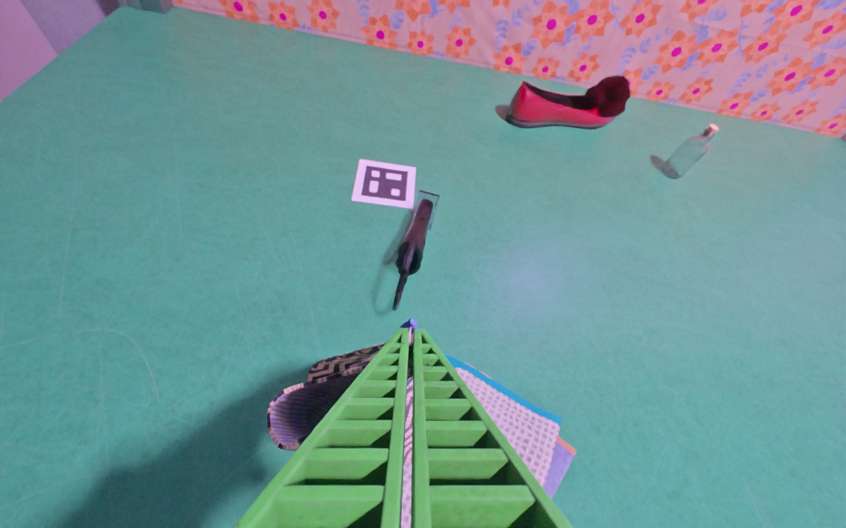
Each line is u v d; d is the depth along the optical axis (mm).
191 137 503
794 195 696
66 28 753
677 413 398
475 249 480
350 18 694
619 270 504
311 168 510
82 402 308
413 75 698
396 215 489
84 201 417
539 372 397
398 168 542
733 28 689
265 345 361
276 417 154
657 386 413
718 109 830
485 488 61
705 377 431
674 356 440
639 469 358
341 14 689
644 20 682
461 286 443
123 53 581
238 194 462
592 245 522
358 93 632
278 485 60
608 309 462
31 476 276
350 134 567
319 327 382
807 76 761
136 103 522
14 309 340
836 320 524
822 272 580
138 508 276
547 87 765
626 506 337
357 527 59
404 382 99
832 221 668
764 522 350
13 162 430
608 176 624
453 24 698
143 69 567
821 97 799
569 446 351
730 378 436
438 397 98
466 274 454
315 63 661
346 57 692
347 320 392
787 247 600
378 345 230
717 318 486
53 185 422
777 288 540
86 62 553
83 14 730
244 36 670
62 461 284
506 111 684
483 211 522
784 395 436
